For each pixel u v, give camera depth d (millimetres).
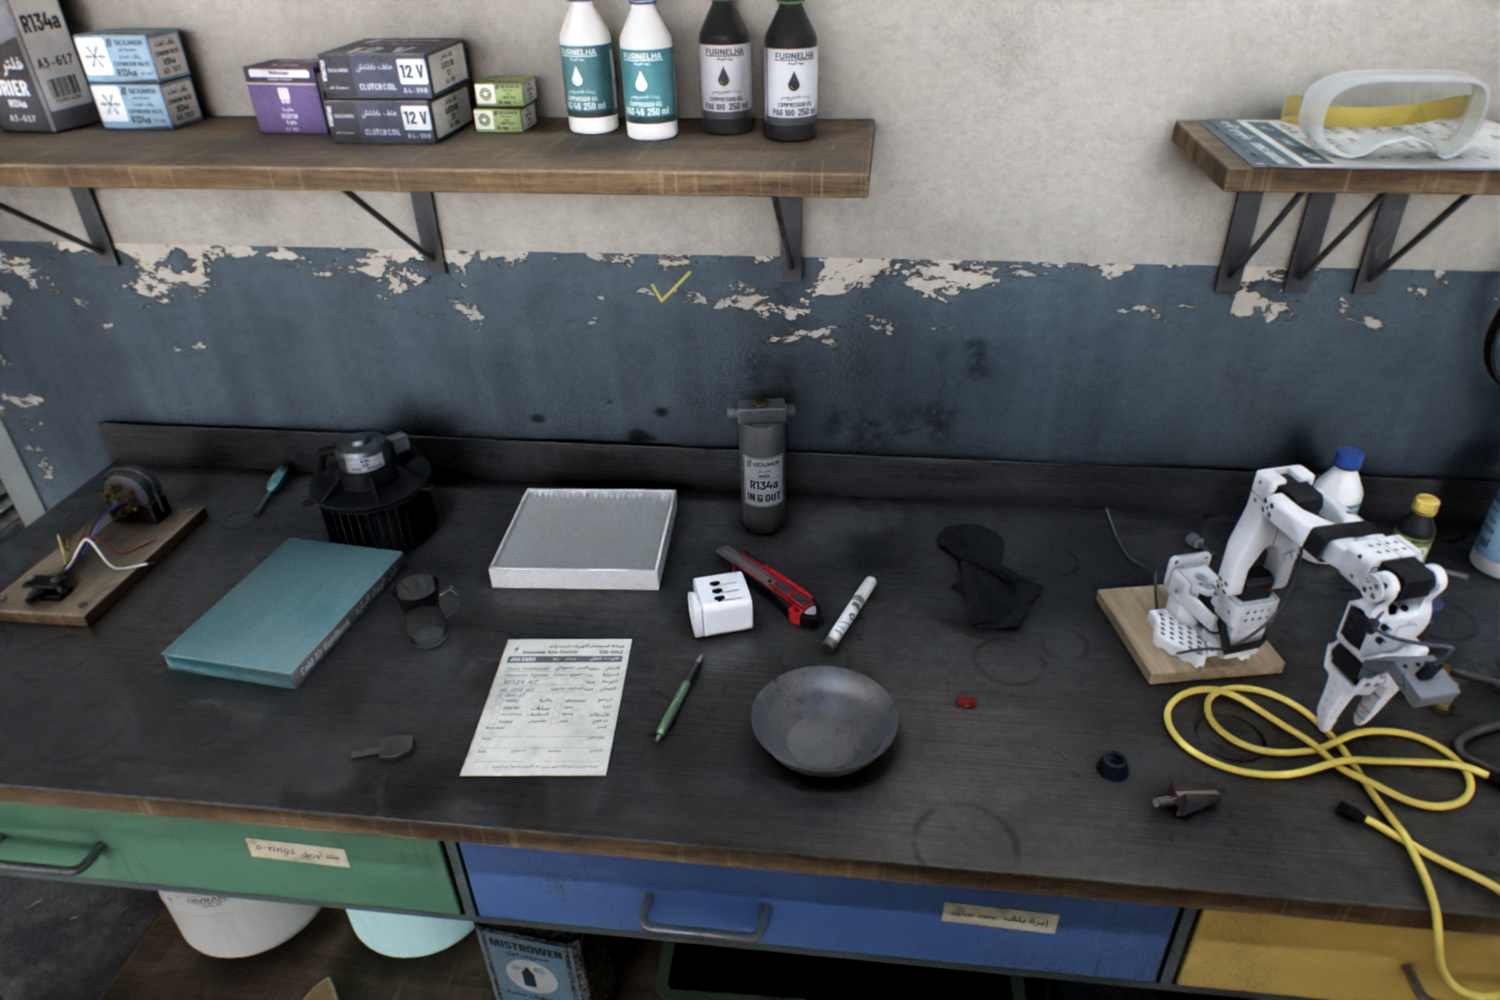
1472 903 849
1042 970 993
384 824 963
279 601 1201
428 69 1047
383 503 1271
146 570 1295
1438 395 1256
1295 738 1013
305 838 1021
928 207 1205
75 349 1465
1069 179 1168
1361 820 919
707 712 1061
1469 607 1187
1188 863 888
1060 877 879
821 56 1128
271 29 1184
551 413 1427
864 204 1212
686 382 1374
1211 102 1106
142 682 1118
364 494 1288
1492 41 1042
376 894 1060
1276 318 1227
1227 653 1039
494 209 1272
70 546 1322
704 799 961
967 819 934
